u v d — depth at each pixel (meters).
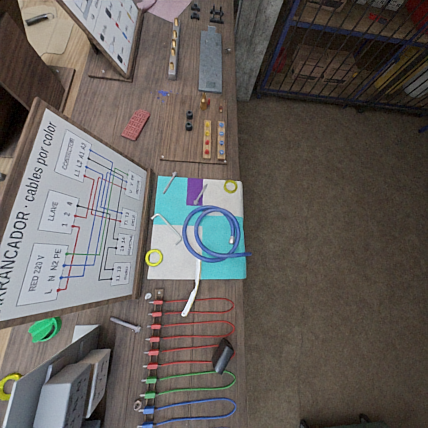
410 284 1.516
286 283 1.392
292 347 1.275
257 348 1.246
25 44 0.542
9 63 0.499
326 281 1.435
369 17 1.351
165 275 0.579
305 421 1.125
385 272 1.518
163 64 0.825
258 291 1.350
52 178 0.374
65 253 0.383
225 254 0.583
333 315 1.369
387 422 1.220
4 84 0.489
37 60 0.584
